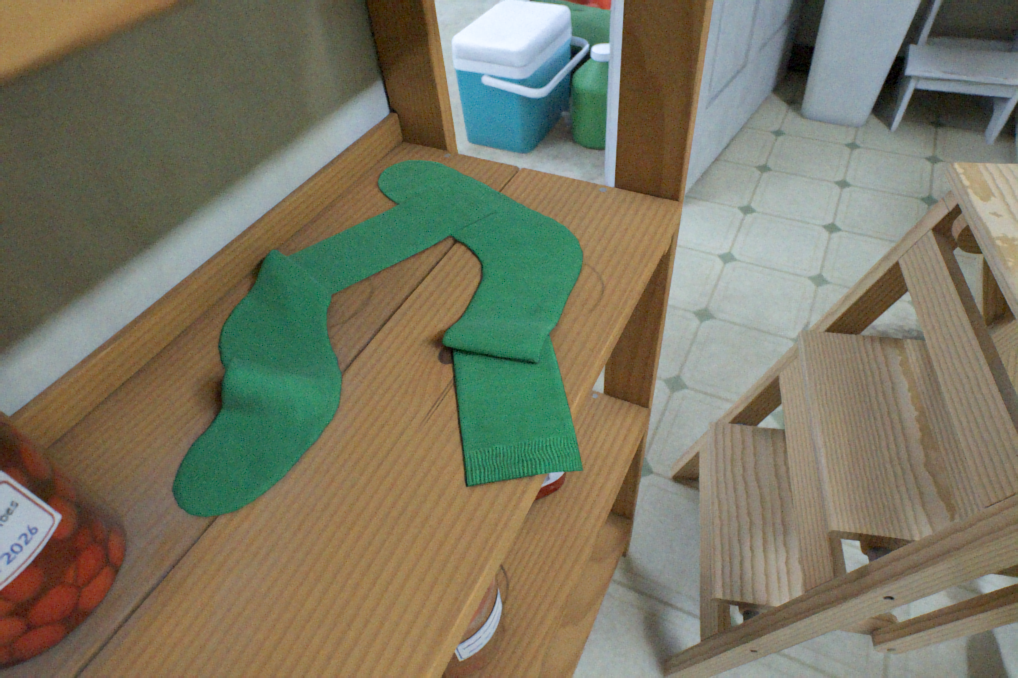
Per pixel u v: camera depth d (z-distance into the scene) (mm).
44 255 360
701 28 422
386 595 310
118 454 377
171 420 393
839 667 940
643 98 476
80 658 297
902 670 934
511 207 526
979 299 764
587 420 738
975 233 596
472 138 2045
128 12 84
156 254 423
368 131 574
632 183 535
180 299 436
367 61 555
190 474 361
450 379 404
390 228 514
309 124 515
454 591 310
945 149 1890
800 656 954
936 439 688
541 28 1841
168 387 412
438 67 548
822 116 2022
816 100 1993
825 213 1706
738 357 1371
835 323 819
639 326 655
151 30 378
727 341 1405
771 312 1459
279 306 448
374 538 331
